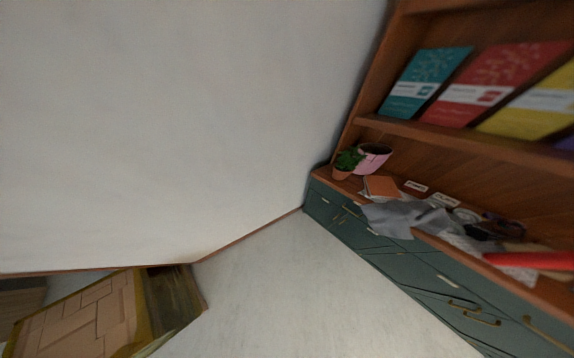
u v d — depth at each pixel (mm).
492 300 470
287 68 345
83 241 423
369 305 950
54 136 234
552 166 300
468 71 368
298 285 1047
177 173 411
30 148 231
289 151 620
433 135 410
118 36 195
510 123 372
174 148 351
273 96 382
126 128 274
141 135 295
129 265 656
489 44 339
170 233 629
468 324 658
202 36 234
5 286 1102
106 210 384
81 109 227
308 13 284
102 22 181
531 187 433
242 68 297
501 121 380
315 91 442
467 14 335
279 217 1395
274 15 260
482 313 541
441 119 453
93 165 292
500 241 455
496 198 508
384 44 358
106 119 251
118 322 622
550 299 351
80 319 634
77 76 202
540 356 480
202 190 522
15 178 248
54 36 173
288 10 265
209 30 233
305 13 281
